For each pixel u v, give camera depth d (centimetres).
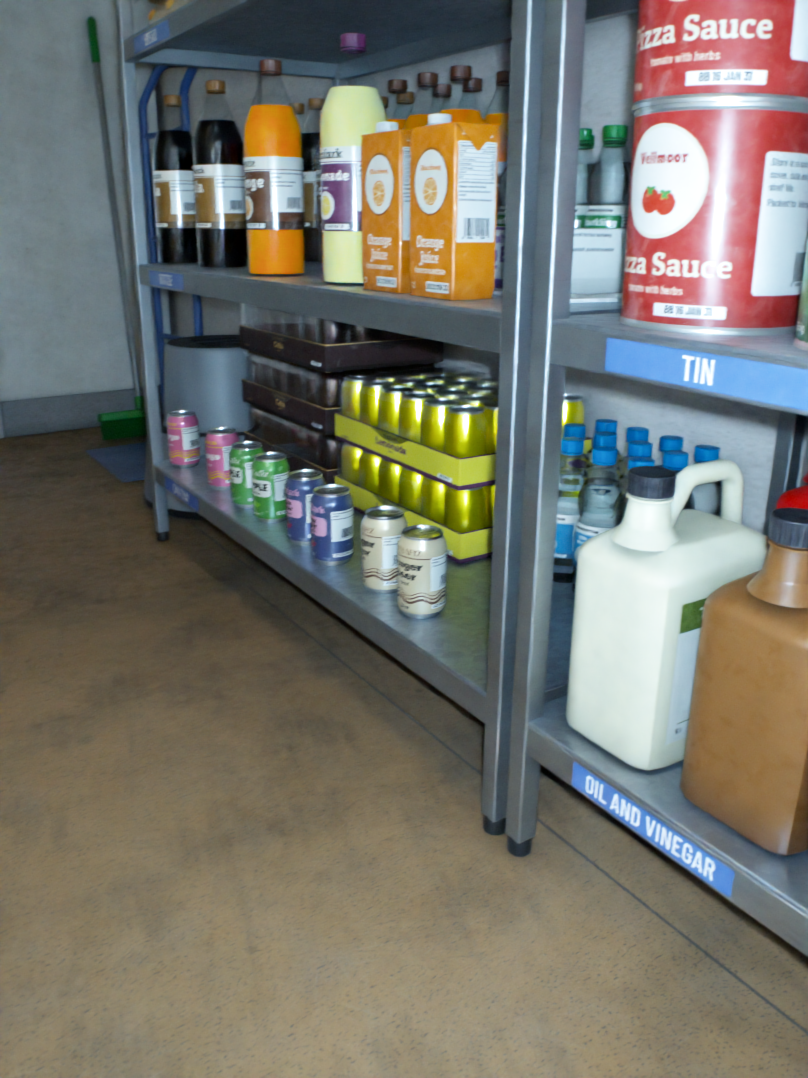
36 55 271.1
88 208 292.4
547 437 86.5
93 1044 78.0
